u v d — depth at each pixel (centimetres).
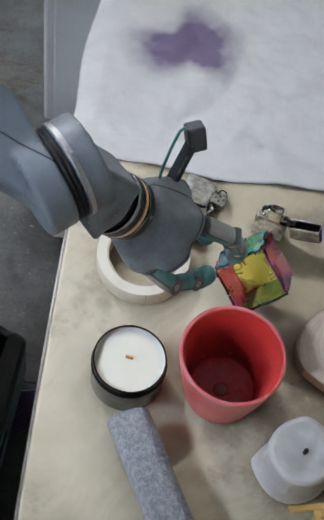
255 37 131.6
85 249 114.4
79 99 125.0
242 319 102.8
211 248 116.0
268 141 123.6
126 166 120.4
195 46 130.0
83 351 108.4
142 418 99.9
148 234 88.9
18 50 242.2
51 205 77.9
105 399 104.4
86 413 105.1
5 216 219.5
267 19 133.6
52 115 190.6
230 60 129.4
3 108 78.0
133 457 98.1
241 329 104.1
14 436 195.9
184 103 125.1
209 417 103.9
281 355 100.1
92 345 108.9
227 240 94.7
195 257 115.2
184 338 99.7
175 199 90.5
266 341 102.7
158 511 95.6
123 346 104.2
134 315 111.0
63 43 159.9
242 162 121.8
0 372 178.1
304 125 125.4
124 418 99.8
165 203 89.3
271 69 129.4
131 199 84.9
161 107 124.5
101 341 104.2
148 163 120.8
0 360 178.3
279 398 107.9
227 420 103.7
